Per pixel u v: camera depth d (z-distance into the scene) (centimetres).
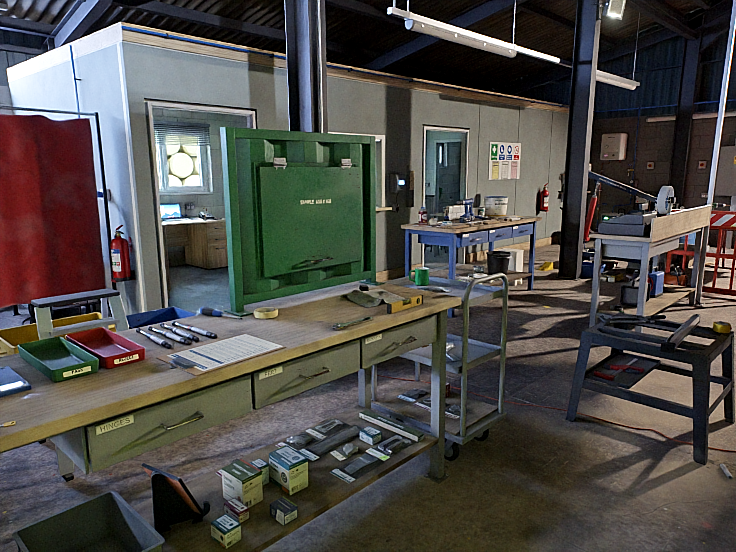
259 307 232.3
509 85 1240.0
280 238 229.7
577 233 727.6
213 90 513.3
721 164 984.8
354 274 268.8
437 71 1049.1
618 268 813.2
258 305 235.7
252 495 207.4
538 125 975.0
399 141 711.5
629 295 512.3
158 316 409.0
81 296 284.4
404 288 267.8
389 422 268.3
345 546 218.0
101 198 512.2
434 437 259.3
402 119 710.4
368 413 278.2
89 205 486.1
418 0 771.4
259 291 228.7
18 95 649.7
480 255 887.6
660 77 1064.5
